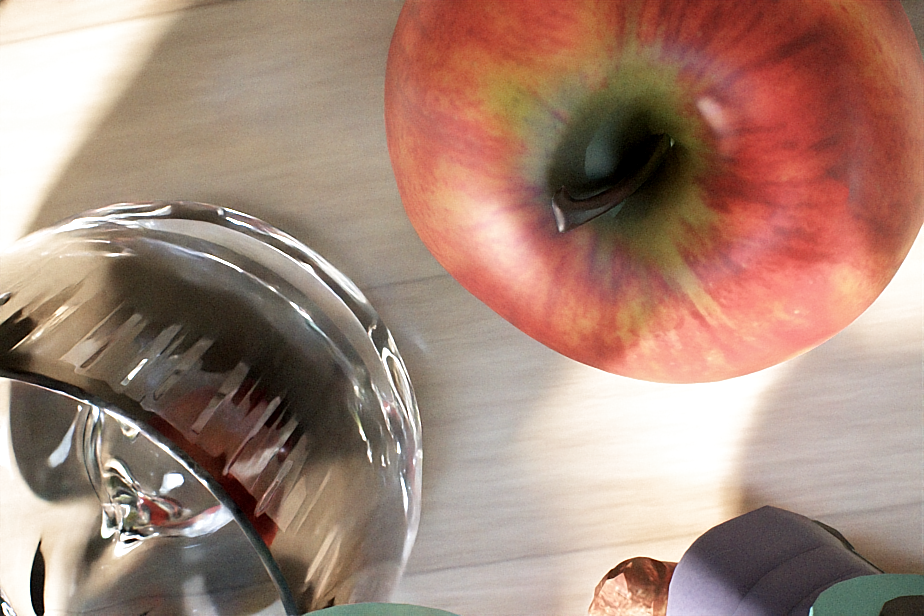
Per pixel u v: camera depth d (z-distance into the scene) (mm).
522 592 366
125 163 357
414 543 366
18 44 354
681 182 290
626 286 291
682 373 301
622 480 359
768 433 353
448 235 296
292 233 356
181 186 356
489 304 305
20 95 356
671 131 293
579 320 295
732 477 356
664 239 289
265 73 350
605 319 293
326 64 348
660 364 299
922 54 335
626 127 288
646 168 289
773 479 355
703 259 288
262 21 348
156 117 354
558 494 361
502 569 365
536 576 365
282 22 348
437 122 290
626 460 358
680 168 291
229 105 352
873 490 353
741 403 353
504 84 284
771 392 352
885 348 347
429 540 366
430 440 361
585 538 362
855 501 354
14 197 361
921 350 347
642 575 339
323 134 351
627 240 289
